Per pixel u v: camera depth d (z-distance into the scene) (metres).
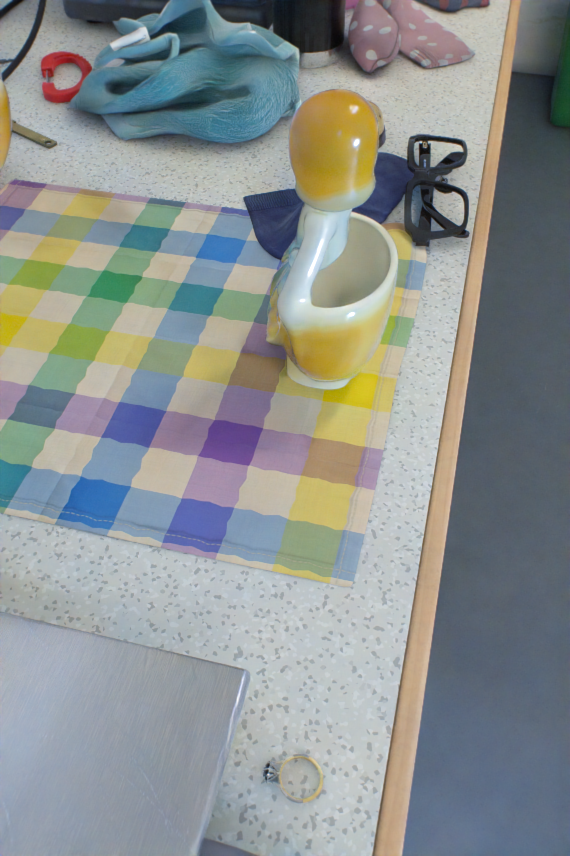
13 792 0.311
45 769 0.316
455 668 1.321
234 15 0.842
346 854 0.336
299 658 0.394
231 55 0.744
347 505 0.455
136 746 0.322
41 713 0.331
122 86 0.765
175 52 0.738
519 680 1.307
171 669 0.343
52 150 0.720
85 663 0.346
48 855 0.296
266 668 0.391
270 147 0.720
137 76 0.747
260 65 0.723
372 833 0.341
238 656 0.395
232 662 0.393
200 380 0.522
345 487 0.463
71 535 0.444
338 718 0.374
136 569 0.429
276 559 0.431
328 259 0.449
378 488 0.464
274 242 0.615
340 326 0.440
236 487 0.464
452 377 0.524
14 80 0.813
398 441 0.487
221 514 0.451
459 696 1.290
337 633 0.403
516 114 2.561
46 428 0.495
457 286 0.586
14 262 0.608
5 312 0.569
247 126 0.699
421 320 0.561
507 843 1.145
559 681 1.305
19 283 0.591
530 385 1.754
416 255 0.604
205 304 0.573
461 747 1.236
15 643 0.352
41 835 0.300
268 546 0.436
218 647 0.399
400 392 0.515
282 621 0.408
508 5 0.928
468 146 0.718
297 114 0.404
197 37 0.769
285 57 0.751
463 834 1.154
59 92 0.774
